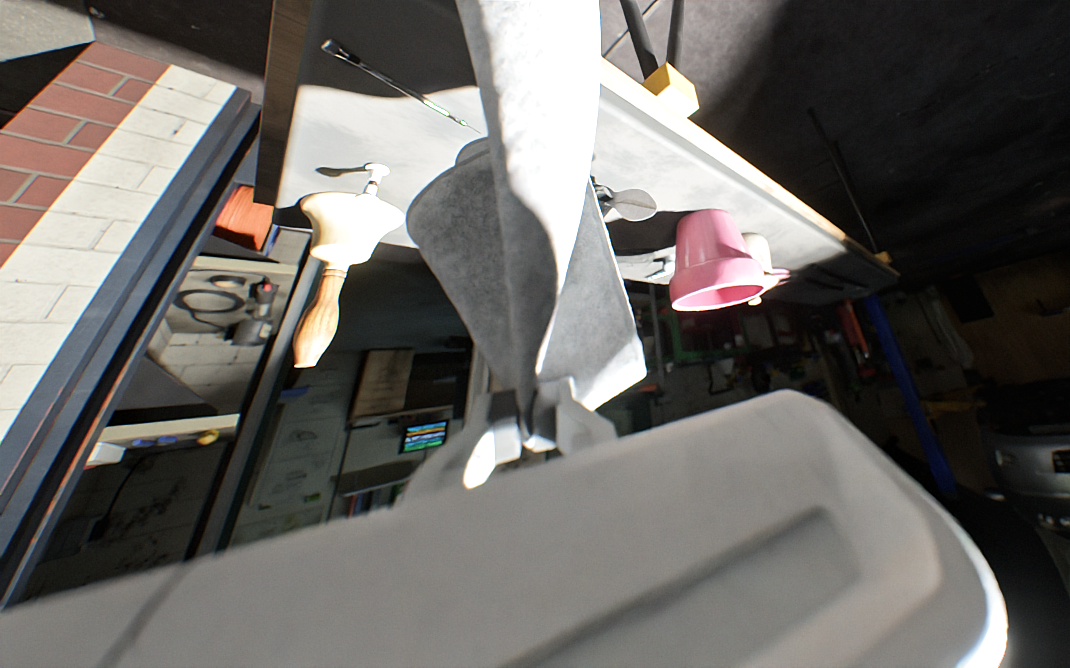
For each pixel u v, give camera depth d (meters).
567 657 0.055
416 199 0.165
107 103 0.726
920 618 0.055
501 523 0.071
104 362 0.629
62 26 0.711
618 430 5.209
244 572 0.059
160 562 0.995
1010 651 3.100
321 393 3.323
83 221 0.646
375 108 0.248
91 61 0.730
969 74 1.411
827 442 0.099
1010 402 3.632
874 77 1.331
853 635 0.054
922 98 1.500
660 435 0.098
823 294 1.332
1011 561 4.222
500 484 0.080
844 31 1.115
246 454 1.272
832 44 1.154
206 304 1.006
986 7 1.125
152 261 0.720
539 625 0.056
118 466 1.008
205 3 0.732
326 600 0.056
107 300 0.634
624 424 5.162
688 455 0.092
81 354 0.591
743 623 0.061
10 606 0.476
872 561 0.070
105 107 0.722
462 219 0.162
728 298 0.532
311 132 0.256
